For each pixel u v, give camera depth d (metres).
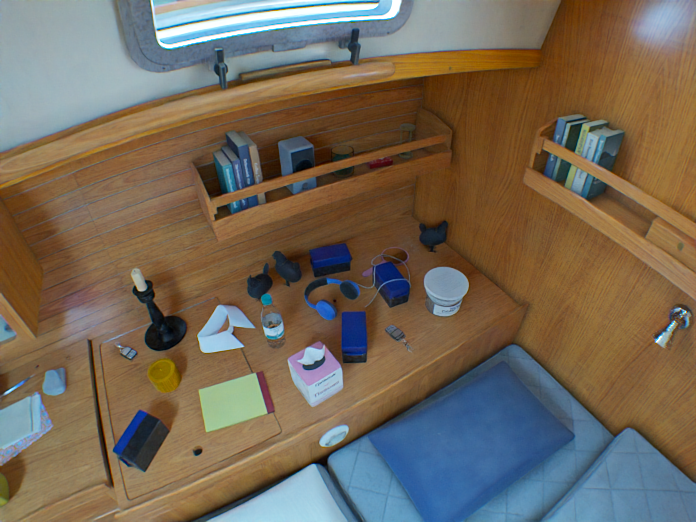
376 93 1.345
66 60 0.420
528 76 1.019
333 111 1.300
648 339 0.962
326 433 1.079
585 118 0.911
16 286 0.792
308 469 1.049
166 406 1.087
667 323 0.892
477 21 0.764
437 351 1.257
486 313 1.379
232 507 1.017
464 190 1.464
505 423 1.083
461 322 1.349
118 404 1.077
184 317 1.361
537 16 0.831
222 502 1.019
